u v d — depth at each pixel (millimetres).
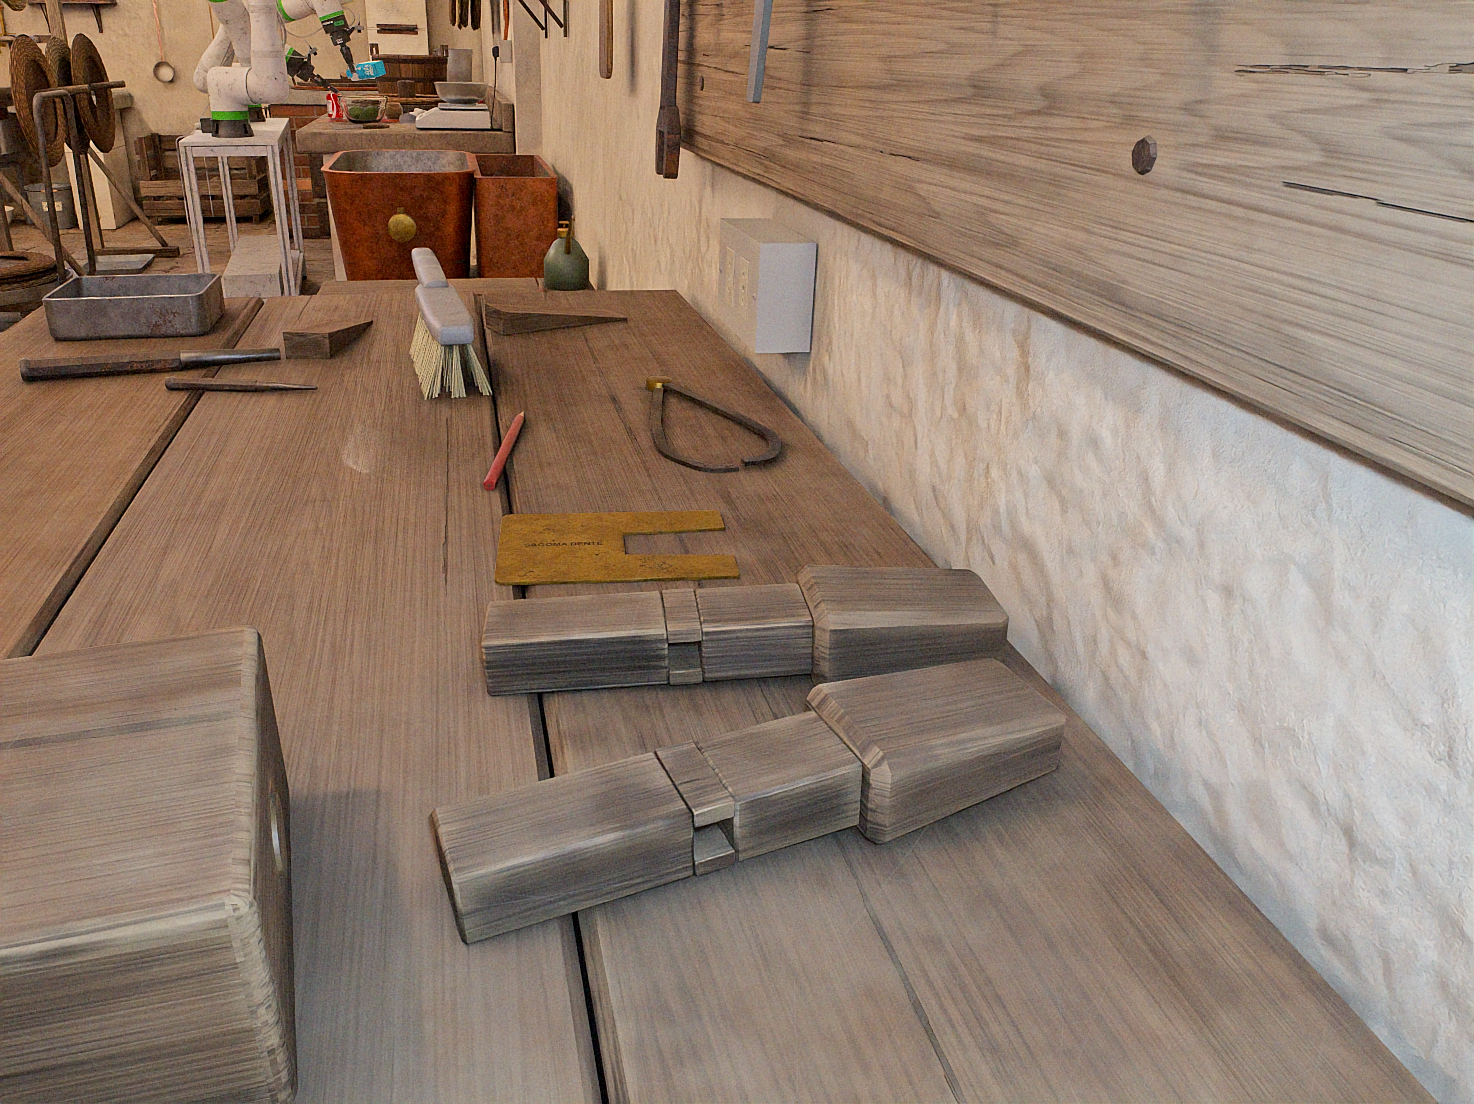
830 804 373
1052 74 435
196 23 6790
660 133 1109
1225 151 340
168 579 549
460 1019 308
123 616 512
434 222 2369
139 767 288
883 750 369
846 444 787
